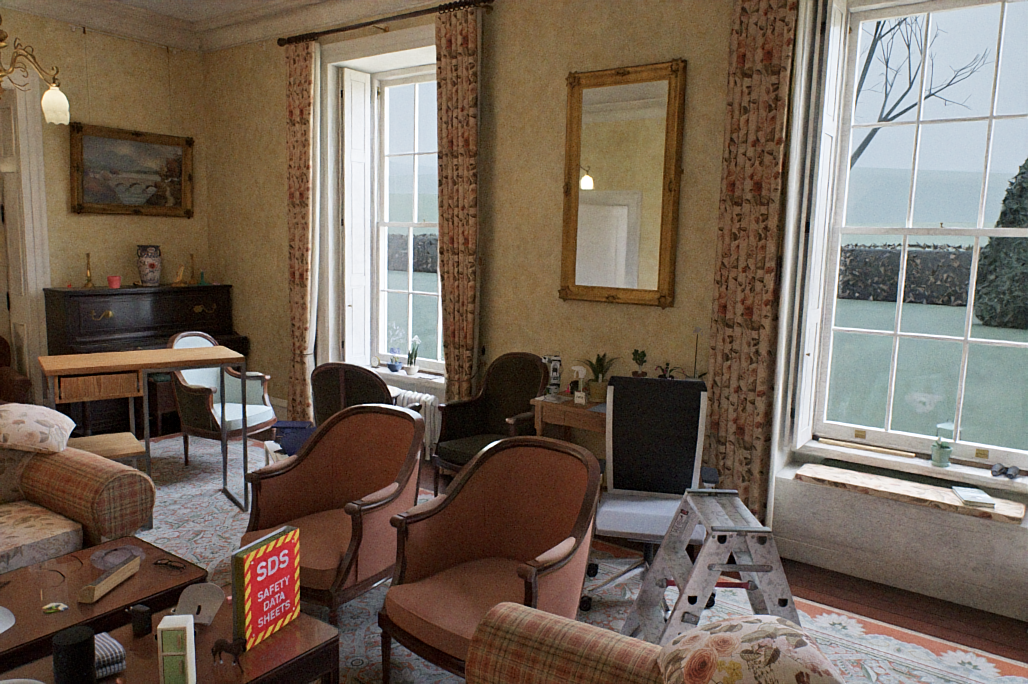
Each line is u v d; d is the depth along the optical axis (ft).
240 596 7.641
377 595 11.994
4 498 11.812
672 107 14.303
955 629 11.439
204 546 13.688
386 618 9.321
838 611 11.872
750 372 13.378
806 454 14.805
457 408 16.545
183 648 6.832
